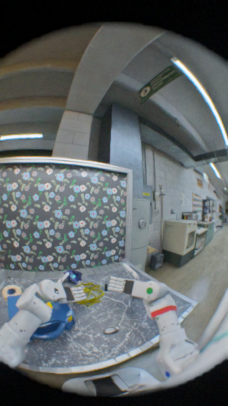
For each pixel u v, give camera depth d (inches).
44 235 28.66
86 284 24.89
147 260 87.23
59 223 30.82
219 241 118.46
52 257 29.58
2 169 21.09
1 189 21.57
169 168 99.54
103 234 37.38
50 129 70.73
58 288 12.01
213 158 73.79
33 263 26.50
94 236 35.94
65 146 40.63
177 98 39.46
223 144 65.77
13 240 23.75
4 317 5.76
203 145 76.83
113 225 39.02
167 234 90.68
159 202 91.25
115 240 39.54
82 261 34.07
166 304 9.90
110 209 38.35
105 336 9.70
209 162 84.86
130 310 16.37
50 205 29.49
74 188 32.65
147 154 84.47
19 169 24.17
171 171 101.22
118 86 39.38
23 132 59.52
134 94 45.55
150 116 66.67
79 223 33.64
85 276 29.46
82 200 33.92
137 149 52.32
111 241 38.82
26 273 23.89
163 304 10.19
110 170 37.53
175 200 104.28
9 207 23.28
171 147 78.65
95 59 11.02
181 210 111.22
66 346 6.17
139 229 49.20
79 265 33.57
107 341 8.58
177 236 80.91
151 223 81.77
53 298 9.66
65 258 31.50
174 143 72.96
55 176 29.78
